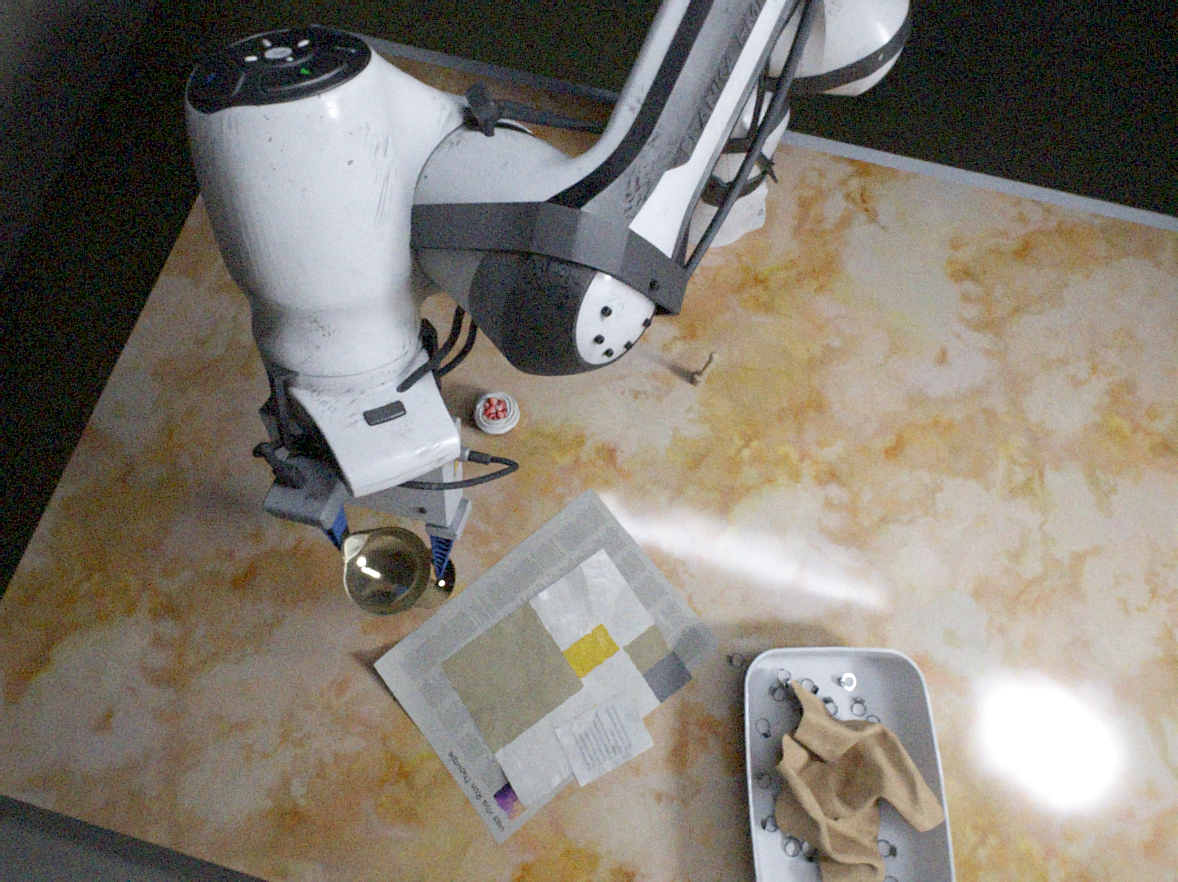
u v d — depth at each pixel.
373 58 0.219
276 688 0.758
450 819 0.722
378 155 0.226
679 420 0.846
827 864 0.686
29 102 1.860
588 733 0.744
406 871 0.709
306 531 0.807
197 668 0.764
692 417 0.847
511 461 0.367
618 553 0.799
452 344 0.302
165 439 0.838
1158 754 0.740
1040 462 0.831
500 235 0.233
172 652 0.769
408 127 0.245
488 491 0.821
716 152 0.256
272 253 0.228
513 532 0.807
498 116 0.259
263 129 0.199
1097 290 0.896
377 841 0.716
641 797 0.728
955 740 0.744
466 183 0.252
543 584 0.789
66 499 0.817
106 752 0.740
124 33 2.103
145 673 0.763
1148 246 0.914
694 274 0.902
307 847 0.715
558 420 0.846
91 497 0.818
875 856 0.675
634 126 0.226
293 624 0.777
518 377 0.861
